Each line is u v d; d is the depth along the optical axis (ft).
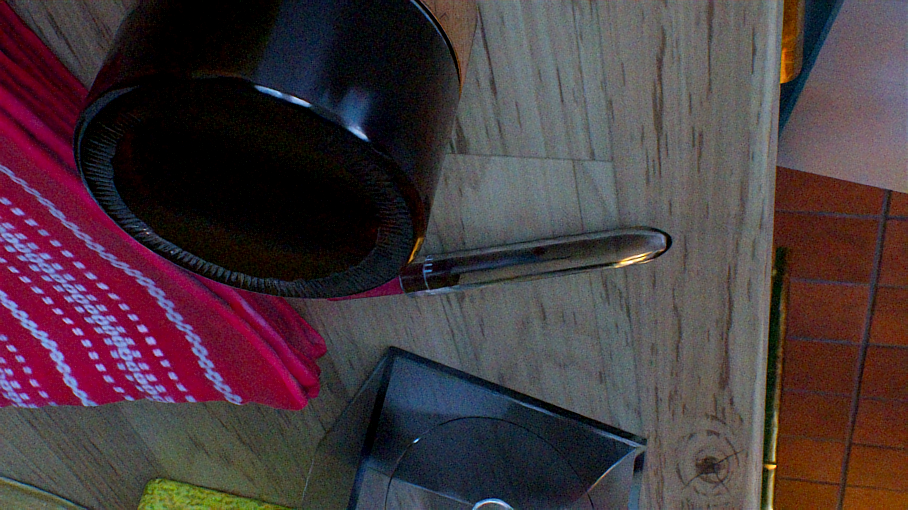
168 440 1.416
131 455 1.474
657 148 0.848
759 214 0.881
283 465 1.405
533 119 0.851
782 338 2.880
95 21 0.864
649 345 1.047
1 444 1.533
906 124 1.252
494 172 0.905
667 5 0.744
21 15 0.875
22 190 0.974
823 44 1.190
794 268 5.939
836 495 7.661
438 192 0.939
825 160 1.318
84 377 1.187
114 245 0.990
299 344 1.118
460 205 0.946
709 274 0.950
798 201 5.545
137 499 1.586
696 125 0.822
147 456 1.466
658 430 1.161
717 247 0.921
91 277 1.068
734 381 1.065
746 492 1.223
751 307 0.973
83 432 1.449
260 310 1.041
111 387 1.183
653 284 0.976
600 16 0.762
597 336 1.053
